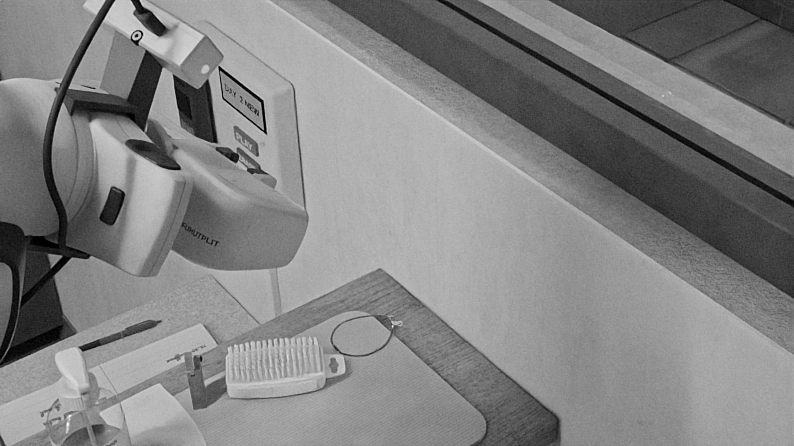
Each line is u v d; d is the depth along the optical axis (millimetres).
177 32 698
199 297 1783
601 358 1070
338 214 1392
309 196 1437
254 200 719
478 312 1216
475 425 1153
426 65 1215
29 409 1592
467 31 1153
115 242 683
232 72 1393
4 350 660
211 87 1460
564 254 1055
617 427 1091
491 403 1181
